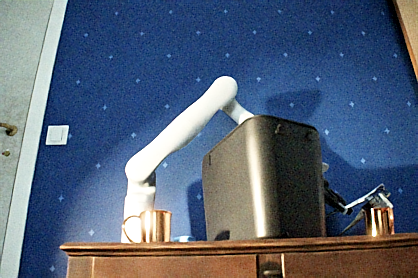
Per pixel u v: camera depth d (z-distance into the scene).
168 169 1.618
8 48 1.875
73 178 1.591
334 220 1.538
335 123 1.726
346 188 1.597
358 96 1.790
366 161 1.650
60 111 1.725
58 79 1.798
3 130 1.681
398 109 1.765
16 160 1.621
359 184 1.605
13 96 1.756
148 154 1.341
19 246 1.452
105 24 1.944
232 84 1.480
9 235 1.469
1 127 1.687
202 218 1.533
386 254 0.942
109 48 1.879
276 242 0.937
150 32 1.925
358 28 1.968
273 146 1.112
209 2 2.019
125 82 1.796
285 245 0.935
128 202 1.290
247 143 1.135
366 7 2.033
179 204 1.555
